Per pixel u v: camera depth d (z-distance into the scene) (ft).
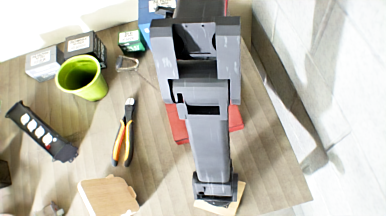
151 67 2.620
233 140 2.220
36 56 2.560
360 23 1.334
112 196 1.941
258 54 3.712
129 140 2.259
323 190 2.747
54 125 2.482
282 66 2.853
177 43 1.000
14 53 2.907
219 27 0.856
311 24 1.884
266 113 2.284
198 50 0.994
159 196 2.098
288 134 3.491
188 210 2.027
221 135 1.221
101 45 2.650
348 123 1.845
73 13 2.633
